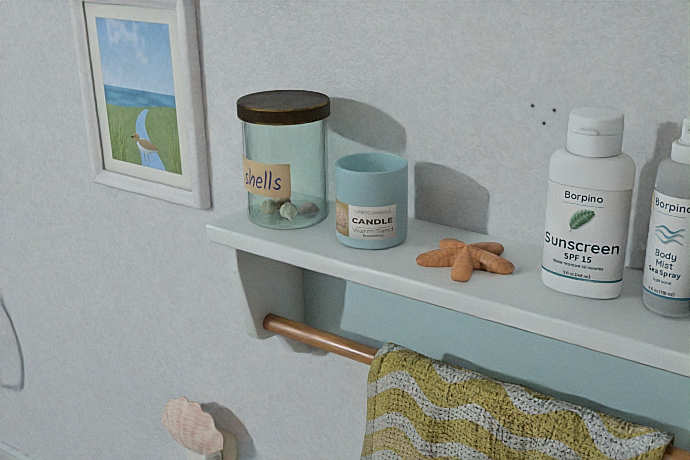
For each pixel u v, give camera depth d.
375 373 0.791
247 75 0.893
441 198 0.799
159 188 1.011
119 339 1.175
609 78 0.674
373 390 0.799
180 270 1.054
